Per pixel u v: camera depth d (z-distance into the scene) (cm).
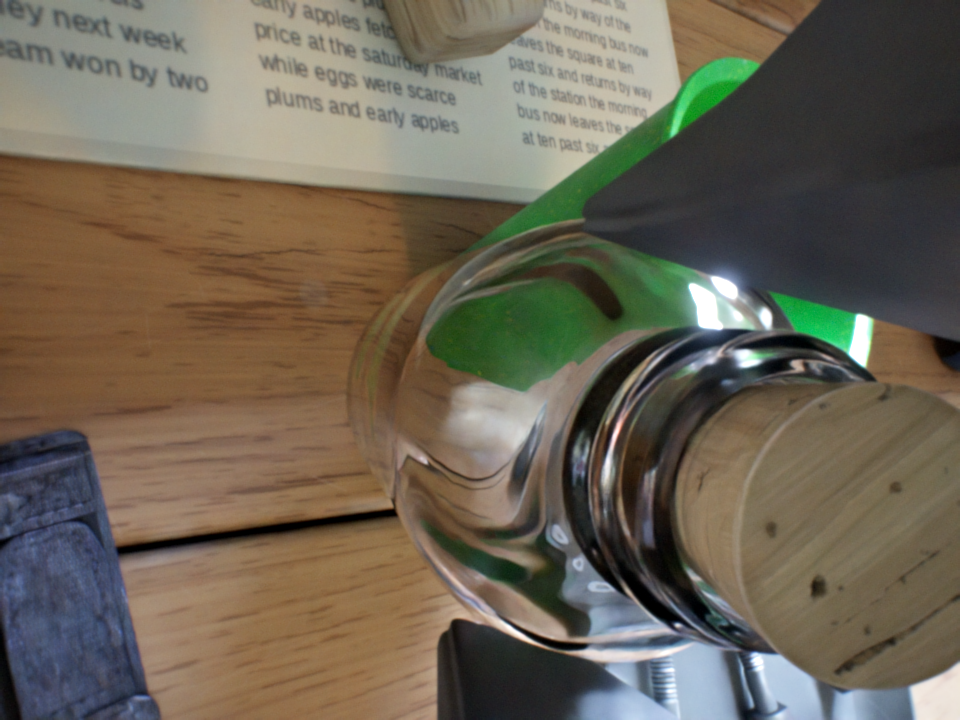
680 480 5.1
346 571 23.5
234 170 23.3
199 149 22.7
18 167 20.2
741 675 33.3
